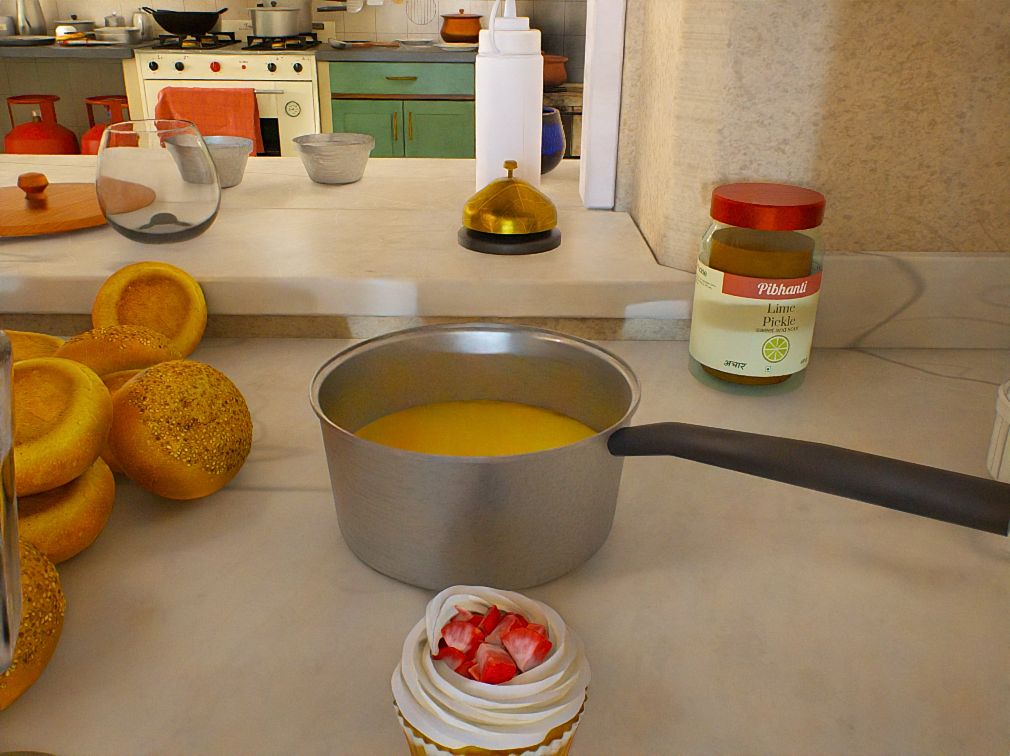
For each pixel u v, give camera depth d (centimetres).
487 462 36.0
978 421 56.5
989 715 33.8
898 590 40.7
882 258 64.6
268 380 61.0
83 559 42.2
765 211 54.6
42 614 33.8
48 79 445.6
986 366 64.6
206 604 39.3
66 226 74.7
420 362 49.5
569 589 40.5
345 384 46.0
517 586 39.8
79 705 33.8
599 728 33.0
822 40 60.4
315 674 35.4
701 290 59.1
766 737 32.7
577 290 65.8
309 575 41.2
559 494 38.3
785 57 60.8
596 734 32.7
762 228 55.0
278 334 68.6
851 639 37.6
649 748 32.2
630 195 84.6
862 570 42.1
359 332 68.6
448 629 30.7
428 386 50.1
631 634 37.8
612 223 80.8
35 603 33.6
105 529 44.5
